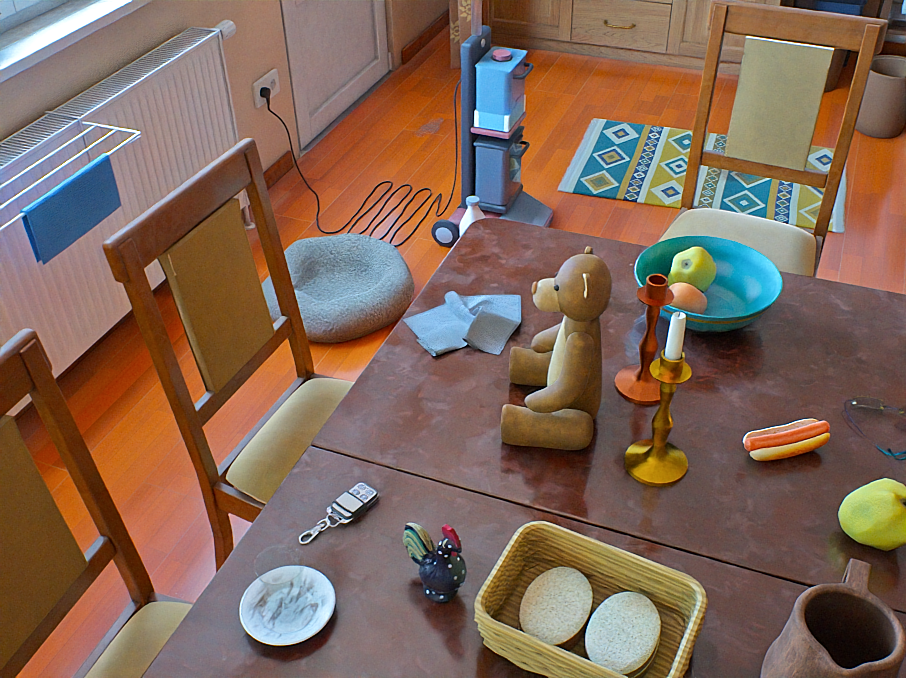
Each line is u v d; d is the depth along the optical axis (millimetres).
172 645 1144
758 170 2423
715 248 1682
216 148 2984
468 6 4012
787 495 1310
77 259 2500
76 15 2459
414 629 1154
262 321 1853
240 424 2555
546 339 1440
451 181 3571
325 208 3436
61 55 2468
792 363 1529
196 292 1665
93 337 2635
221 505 1817
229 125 3019
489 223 1884
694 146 2461
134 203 2670
